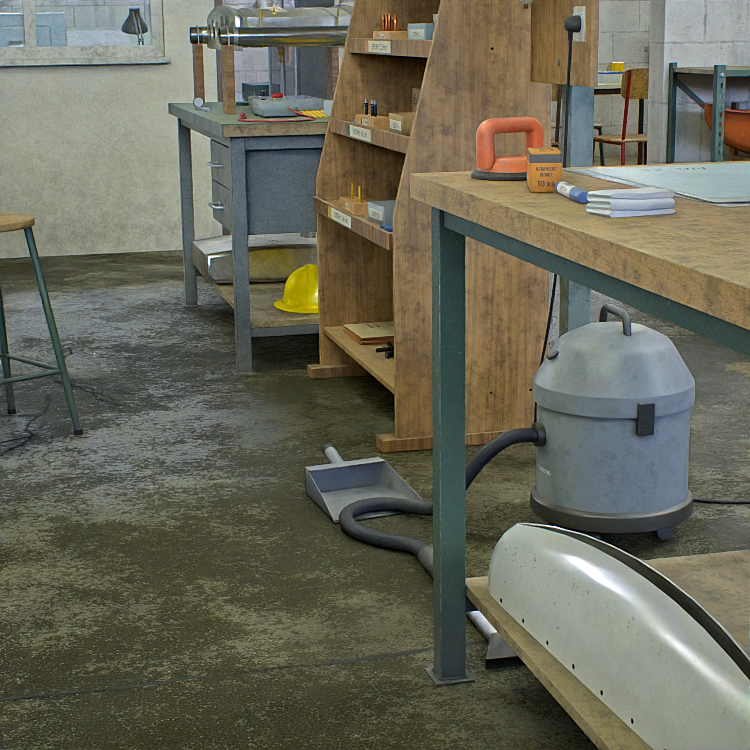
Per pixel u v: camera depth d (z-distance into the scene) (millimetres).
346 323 4948
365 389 4771
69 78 7474
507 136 3965
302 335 5608
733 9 6534
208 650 2797
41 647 2820
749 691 1850
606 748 2042
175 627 2906
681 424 3275
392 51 4261
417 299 3998
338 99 4789
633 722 2078
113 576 3179
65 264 7352
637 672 2074
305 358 5223
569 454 3266
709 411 4450
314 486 3625
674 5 6466
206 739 2449
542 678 2274
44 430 4335
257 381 4896
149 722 2511
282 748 2415
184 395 4724
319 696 2600
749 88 6628
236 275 4914
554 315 5926
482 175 2397
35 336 5653
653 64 6609
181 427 4349
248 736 2457
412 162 3918
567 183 2147
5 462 4022
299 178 4947
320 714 2532
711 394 4651
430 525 3475
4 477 3888
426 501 3514
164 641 2840
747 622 2447
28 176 7524
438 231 2478
